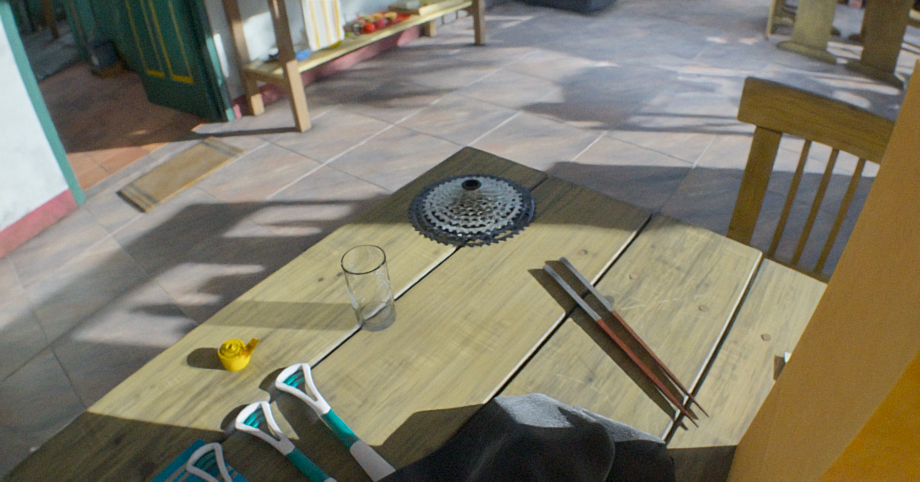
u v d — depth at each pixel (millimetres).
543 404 411
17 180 1930
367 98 2868
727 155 2235
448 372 466
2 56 1670
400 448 410
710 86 2846
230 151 2479
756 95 769
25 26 7008
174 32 2550
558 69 3065
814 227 1816
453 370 468
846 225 1817
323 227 1960
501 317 513
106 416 434
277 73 2466
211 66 2587
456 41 3569
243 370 476
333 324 517
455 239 603
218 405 445
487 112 2633
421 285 553
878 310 169
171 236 1985
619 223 616
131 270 1834
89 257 1917
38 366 1470
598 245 588
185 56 2633
